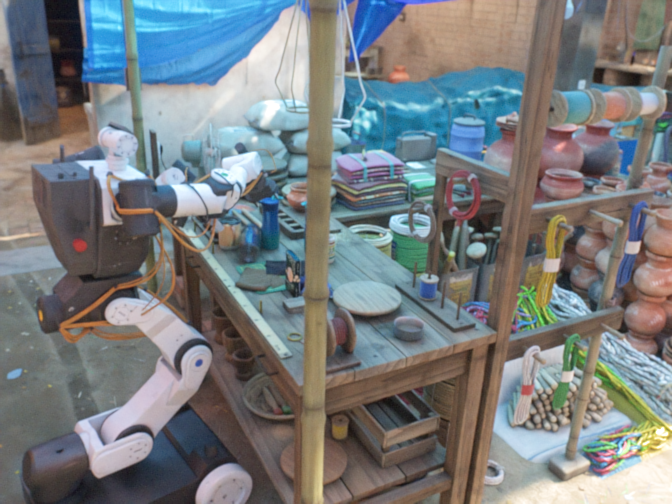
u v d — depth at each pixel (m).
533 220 1.770
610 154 3.980
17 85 6.520
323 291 1.377
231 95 4.675
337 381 1.614
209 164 3.015
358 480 1.985
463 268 3.226
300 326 1.832
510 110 6.126
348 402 1.702
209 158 3.026
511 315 1.854
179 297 3.530
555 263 1.792
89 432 2.027
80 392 2.777
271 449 2.101
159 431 2.309
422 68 8.493
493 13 7.128
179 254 3.567
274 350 1.702
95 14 3.820
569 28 6.192
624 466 2.475
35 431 2.528
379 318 1.898
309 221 1.316
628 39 10.234
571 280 3.500
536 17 1.543
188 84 4.495
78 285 1.784
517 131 1.660
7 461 2.365
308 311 1.396
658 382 2.719
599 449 2.461
